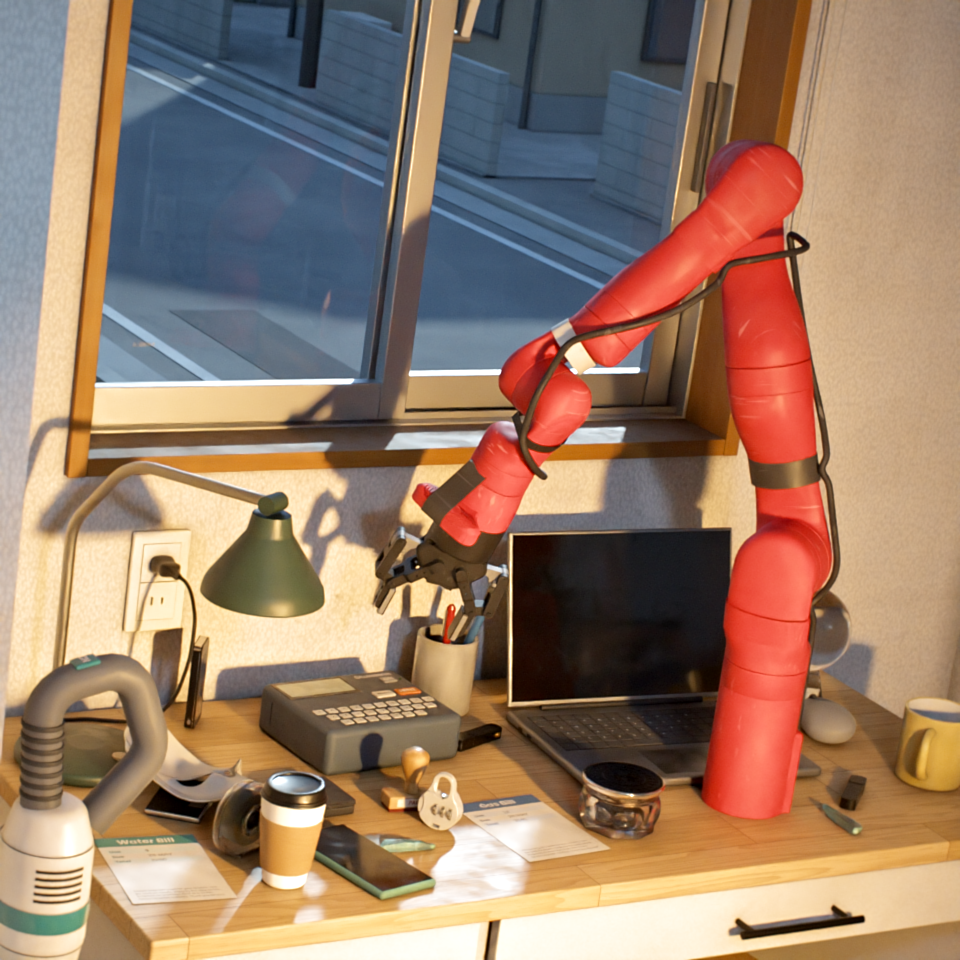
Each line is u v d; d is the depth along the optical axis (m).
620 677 3.295
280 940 2.646
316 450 3.154
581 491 3.364
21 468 1.940
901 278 3.510
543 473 2.948
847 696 3.473
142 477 3.059
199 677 3.068
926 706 3.245
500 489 2.959
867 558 3.629
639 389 3.510
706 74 3.410
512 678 3.230
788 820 3.058
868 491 3.594
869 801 3.143
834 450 3.544
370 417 3.288
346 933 2.683
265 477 3.137
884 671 3.707
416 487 2.970
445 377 3.359
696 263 2.900
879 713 3.428
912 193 3.476
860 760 3.264
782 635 2.981
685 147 3.428
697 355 3.486
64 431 2.994
